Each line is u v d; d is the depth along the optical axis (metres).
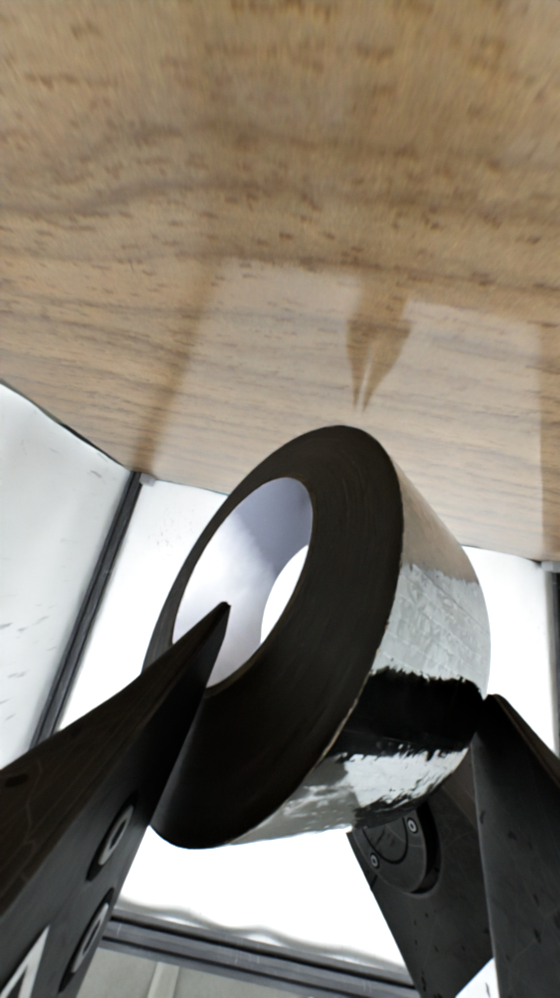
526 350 0.164
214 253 0.148
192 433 0.380
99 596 0.602
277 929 0.506
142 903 0.502
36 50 0.095
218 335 0.203
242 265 0.151
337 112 0.095
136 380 0.282
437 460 0.311
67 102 0.106
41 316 0.221
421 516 0.051
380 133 0.097
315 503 0.068
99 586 0.589
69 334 0.235
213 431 0.360
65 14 0.087
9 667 0.457
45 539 0.480
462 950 0.076
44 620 0.510
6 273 0.188
